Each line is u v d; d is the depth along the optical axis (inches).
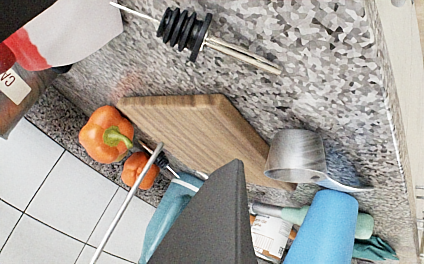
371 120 6.40
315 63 5.60
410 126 21.61
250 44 5.85
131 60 8.53
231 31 5.74
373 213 11.89
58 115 17.09
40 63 5.46
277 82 6.57
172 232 2.75
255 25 5.36
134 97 10.74
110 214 20.32
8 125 10.53
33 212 14.92
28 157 15.24
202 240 2.40
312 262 8.69
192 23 4.91
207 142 9.94
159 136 12.00
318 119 7.19
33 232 14.62
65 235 16.68
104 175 20.61
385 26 13.43
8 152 14.04
